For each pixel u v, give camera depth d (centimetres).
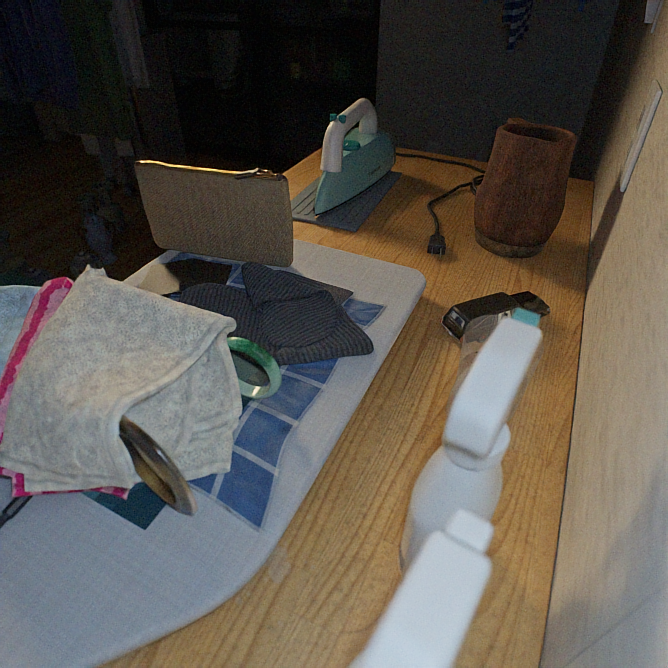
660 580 18.5
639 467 25.0
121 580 31.2
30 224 261.0
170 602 30.2
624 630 20.1
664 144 41.3
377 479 41.2
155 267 61.0
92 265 209.9
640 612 19.3
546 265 68.8
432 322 58.3
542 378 50.8
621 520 25.1
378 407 47.7
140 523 34.3
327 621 32.3
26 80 141.7
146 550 32.9
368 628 32.0
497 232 68.0
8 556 32.2
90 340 36.0
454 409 22.4
